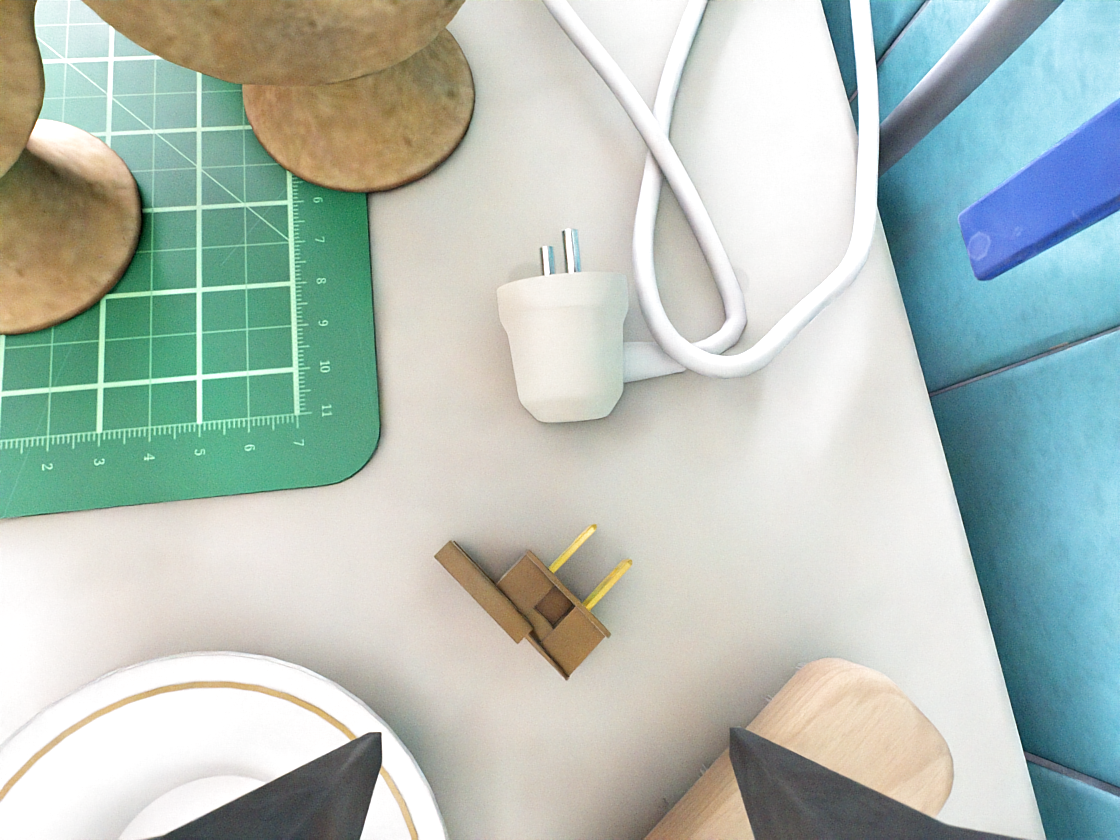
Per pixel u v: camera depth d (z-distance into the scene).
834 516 0.181
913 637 0.176
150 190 0.180
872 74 0.208
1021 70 0.215
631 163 0.199
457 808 0.157
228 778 0.150
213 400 0.170
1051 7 0.165
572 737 0.163
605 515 0.175
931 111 0.209
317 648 0.162
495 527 0.172
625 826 0.160
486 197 0.192
